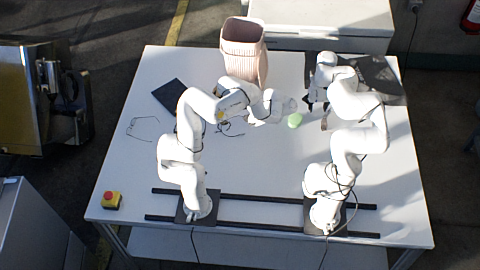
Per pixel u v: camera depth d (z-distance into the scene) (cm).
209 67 227.2
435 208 259.7
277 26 245.5
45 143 261.9
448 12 294.6
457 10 292.5
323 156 188.3
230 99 131.0
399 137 193.8
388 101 207.6
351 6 254.1
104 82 338.5
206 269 239.6
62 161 290.4
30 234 165.8
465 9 291.2
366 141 116.7
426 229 165.0
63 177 282.0
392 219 168.1
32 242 166.9
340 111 121.8
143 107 210.1
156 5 403.0
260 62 205.3
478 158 282.1
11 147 259.7
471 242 245.3
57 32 381.0
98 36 375.8
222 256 220.8
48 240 181.1
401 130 196.4
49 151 267.5
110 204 169.9
